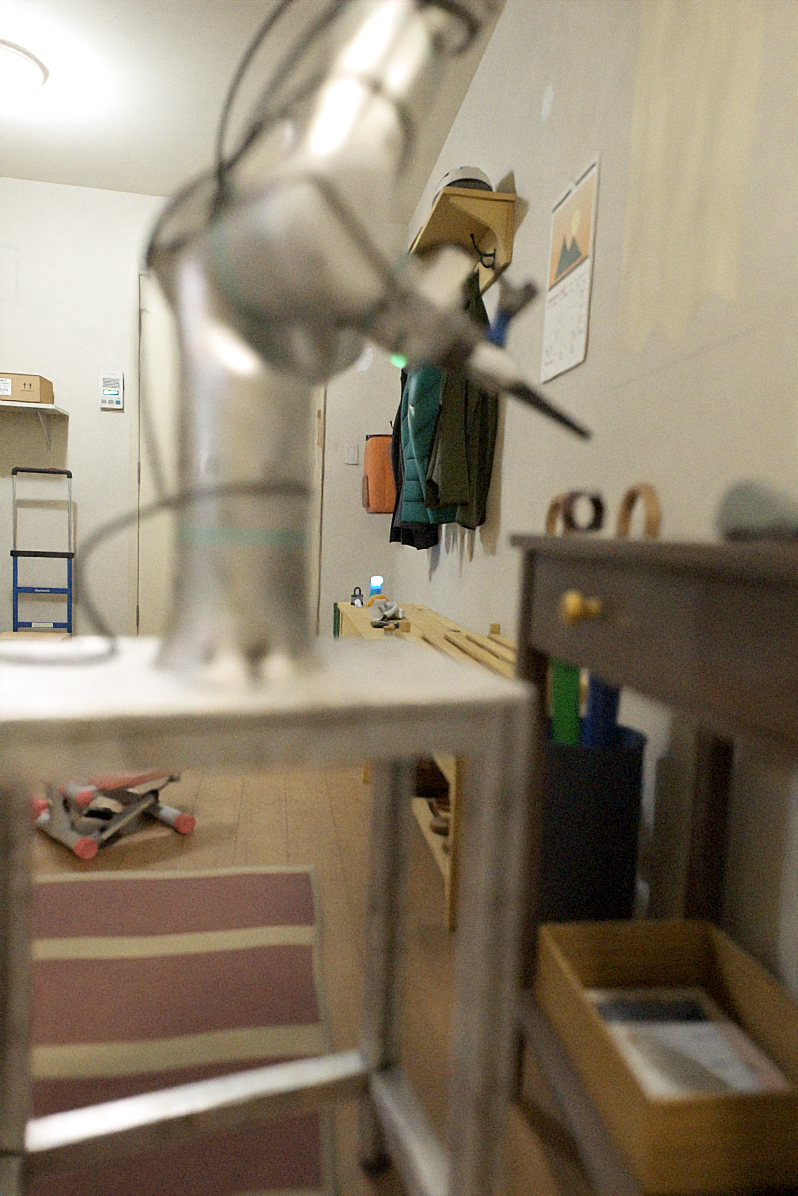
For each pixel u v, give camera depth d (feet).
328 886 5.590
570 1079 2.954
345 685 2.102
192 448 2.131
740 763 3.654
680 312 4.317
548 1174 3.206
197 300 2.121
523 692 2.147
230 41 8.837
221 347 2.104
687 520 4.175
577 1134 2.705
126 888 5.399
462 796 4.968
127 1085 3.577
